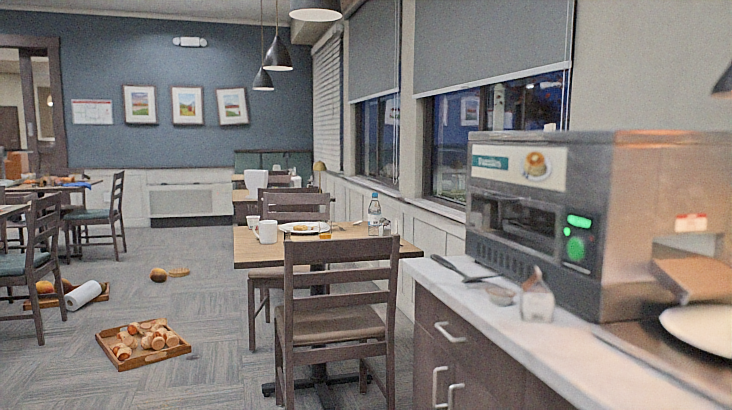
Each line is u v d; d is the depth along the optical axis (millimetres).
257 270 2775
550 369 783
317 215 3143
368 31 4077
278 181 4535
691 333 827
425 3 2893
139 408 2229
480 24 2269
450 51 2580
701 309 922
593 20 1593
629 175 887
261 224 2143
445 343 1274
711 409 660
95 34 6142
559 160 1013
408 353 2808
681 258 967
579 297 968
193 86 6488
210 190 6562
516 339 885
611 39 1521
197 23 6431
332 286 4050
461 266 1380
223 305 3584
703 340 803
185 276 4314
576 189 966
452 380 1239
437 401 1337
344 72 5031
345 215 5167
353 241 1776
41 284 3689
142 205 6548
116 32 6200
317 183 6762
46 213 4766
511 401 974
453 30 2541
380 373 2570
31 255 2792
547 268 1064
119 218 5038
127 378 2503
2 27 5877
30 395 2335
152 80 6381
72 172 5377
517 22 1977
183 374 2548
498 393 1022
